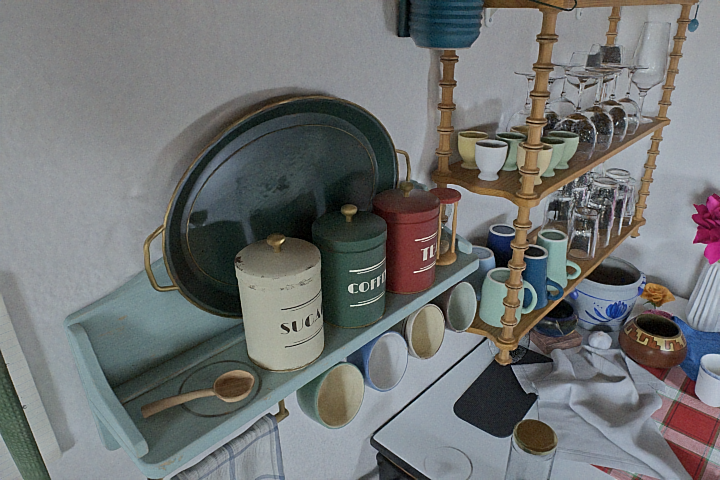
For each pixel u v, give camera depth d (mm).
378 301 609
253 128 557
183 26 481
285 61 578
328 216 609
